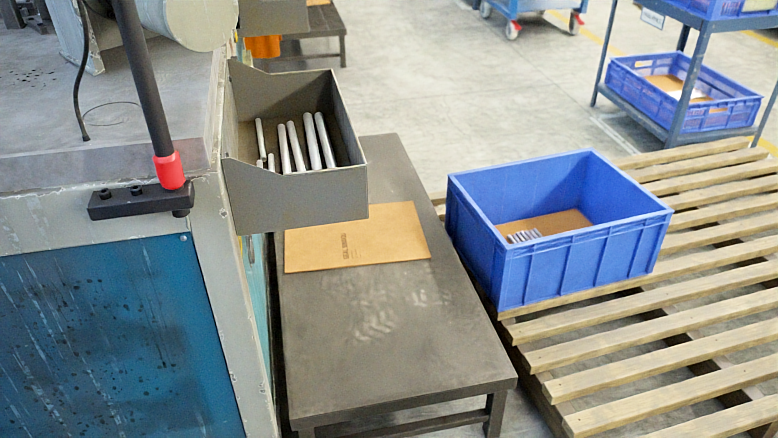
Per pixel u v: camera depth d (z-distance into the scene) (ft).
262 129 4.041
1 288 2.788
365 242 5.547
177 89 3.018
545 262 5.132
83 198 2.575
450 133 9.215
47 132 2.625
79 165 2.523
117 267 2.857
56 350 3.080
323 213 3.058
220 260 2.931
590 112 9.783
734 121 8.241
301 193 2.956
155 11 2.772
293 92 4.102
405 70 11.497
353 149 3.349
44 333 2.998
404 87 10.786
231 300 3.100
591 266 5.375
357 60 12.001
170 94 2.965
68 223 2.630
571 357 4.892
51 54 3.494
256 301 4.048
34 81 3.138
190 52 3.489
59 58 3.434
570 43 12.691
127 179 2.588
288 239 5.603
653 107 8.514
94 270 2.839
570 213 6.517
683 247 6.159
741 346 5.007
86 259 2.793
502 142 8.940
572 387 4.615
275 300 6.100
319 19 11.741
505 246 4.843
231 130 3.503
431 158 8.558
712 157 7.621
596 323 5.308
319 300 4.926
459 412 4.930
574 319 5.231
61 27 3.299
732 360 5.353
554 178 6.273
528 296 5.330
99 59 3.176
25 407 3.269
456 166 8.354
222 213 2.773
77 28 3.101
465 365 4.321
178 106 2.841
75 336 3.052
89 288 2.894
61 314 2.951
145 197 2.500
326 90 4.146
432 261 5.327
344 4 15.545
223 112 3.175
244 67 3.925
